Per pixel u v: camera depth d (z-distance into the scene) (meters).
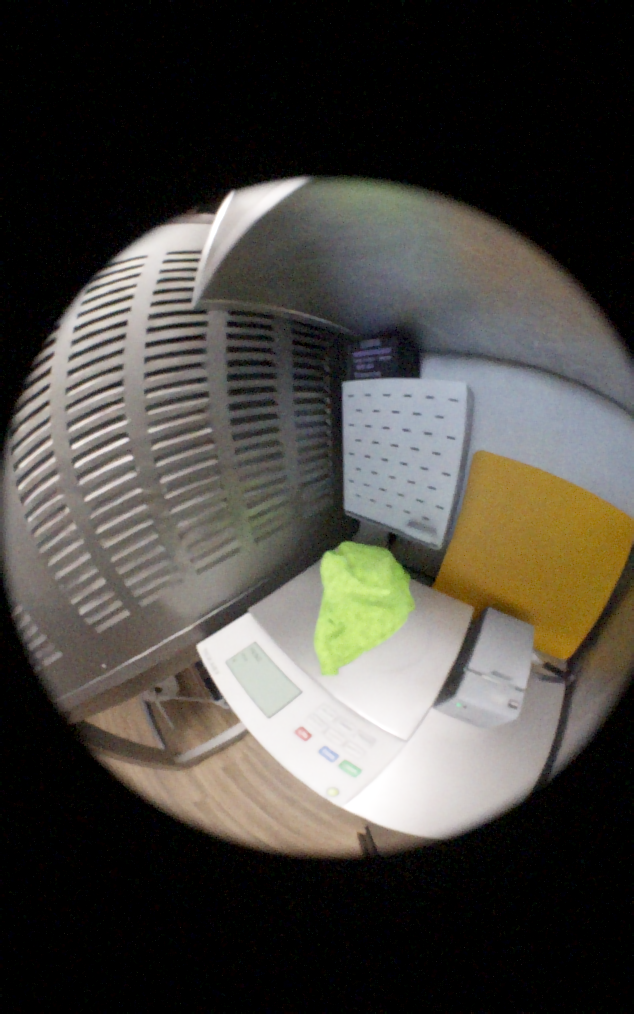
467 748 0.120
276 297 0.119
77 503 0.095
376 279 0.092
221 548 0.289
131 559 0.175
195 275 0.078
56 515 0.068
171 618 0.232
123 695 0.135
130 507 0.164
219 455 0.242
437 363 0.292
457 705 0.164
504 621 0.242
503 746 0.088
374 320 0.187
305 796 0.276
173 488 0.208
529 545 0.256
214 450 0.234
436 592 0.331
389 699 0.180
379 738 0.139
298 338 0.251
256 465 0.293
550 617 0.213
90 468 0.106
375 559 0.321
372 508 0.395
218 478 0.252
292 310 0.154
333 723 0.162
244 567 0.331
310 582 0.372
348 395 0.326
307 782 0.084
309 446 0.368
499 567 0.302
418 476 0.304
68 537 0.086
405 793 0.076
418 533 0.319
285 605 0.324
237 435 0.257
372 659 0.235
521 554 0.269
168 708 0.553
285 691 0.200
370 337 0.255
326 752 0.124
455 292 0.082
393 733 0.137
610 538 0.113
